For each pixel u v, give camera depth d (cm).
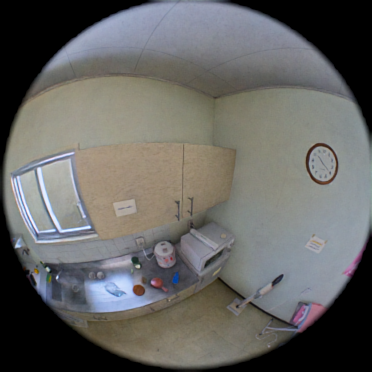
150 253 98.1
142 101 56.4
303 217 43.8
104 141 51.8
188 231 125.3
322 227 29.0
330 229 22.4
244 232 89.2
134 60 28.1
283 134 49.8
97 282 44.8
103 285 45.2
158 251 77.9
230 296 92.3
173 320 57.3
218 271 105.0
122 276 62.9
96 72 23.9
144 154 44.4
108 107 44.7
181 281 70.3
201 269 75.3
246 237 87.4
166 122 72.5
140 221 52.4
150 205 53.5
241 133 78.0
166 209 60.2
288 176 53.1
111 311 24.1
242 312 59.8
